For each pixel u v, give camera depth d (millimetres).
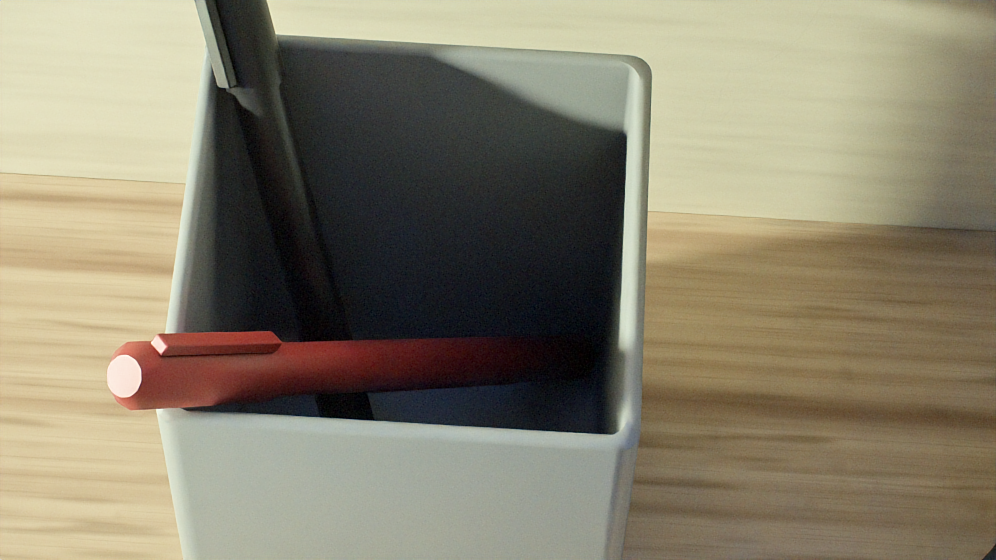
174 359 403
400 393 530
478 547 448
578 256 506
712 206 554
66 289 544
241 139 478
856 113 523
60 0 506
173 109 535
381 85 462
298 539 450
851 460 528
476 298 521
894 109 521
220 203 465
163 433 422
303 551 454
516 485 428
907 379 537
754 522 520
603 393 515
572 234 499
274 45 446
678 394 534
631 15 500
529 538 444
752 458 528
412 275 515
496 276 514
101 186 557
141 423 529
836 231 555
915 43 502
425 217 497
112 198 555
